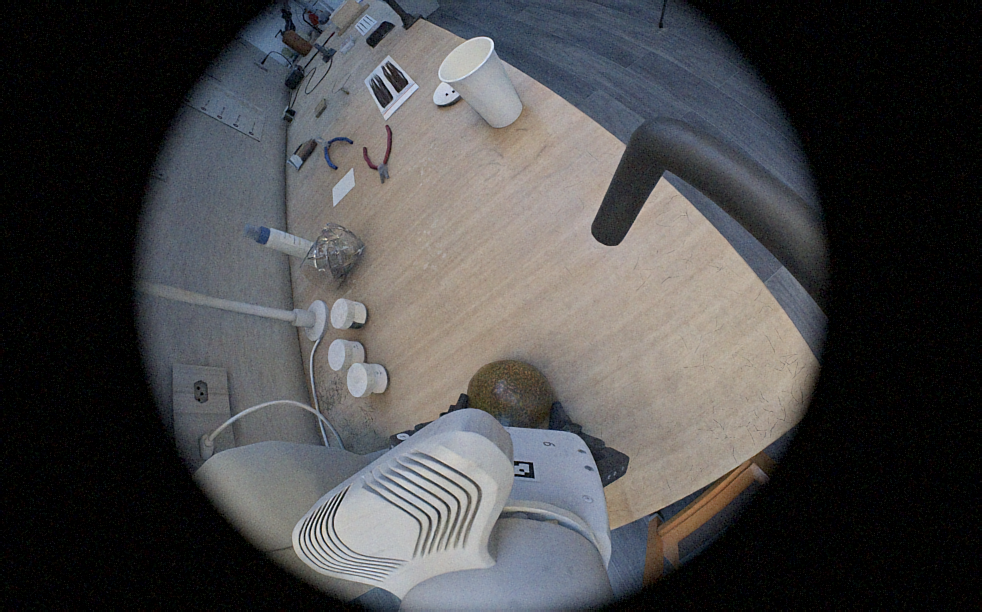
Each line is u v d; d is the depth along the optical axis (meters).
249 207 0.643
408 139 0.506
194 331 0.377
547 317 0.304
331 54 1.008
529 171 0.356
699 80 1.058
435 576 0.065
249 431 0.365
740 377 0.198
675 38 1.149
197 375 0.335
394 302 0.424
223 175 0.613
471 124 0.430
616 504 0.223
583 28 1.472
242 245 0.565
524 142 0.370
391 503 0.066
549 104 0.364
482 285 0.353
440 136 0.461
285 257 0.662
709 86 1.029
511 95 0.352
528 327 0.312
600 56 1.367
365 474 0.077
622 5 1.360
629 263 0.272
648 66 1.208
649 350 0.246
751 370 0.195
